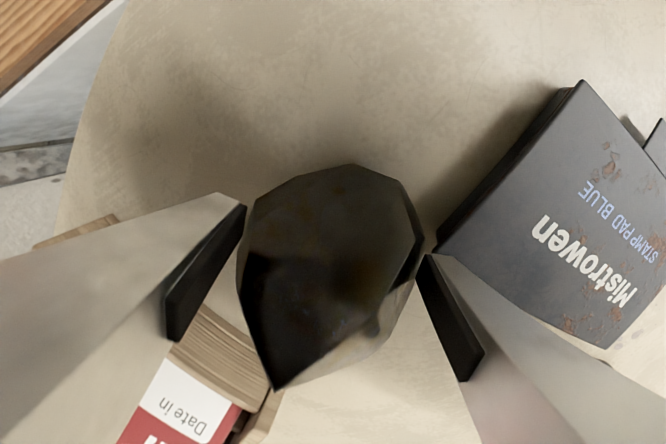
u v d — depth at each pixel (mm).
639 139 112
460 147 100
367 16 96
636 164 93
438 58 99
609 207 92
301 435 87
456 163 100
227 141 88
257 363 77
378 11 96
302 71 92
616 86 110
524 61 104
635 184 93
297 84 92
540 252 88
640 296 96
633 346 117
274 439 84
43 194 112
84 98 268
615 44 110
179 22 84
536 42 104
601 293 92
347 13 95
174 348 55
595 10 108
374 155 96
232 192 88
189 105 85
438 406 99
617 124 92
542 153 87
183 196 84
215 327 78
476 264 85
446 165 100
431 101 99
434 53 99
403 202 71
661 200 96
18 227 79
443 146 100
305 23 92
